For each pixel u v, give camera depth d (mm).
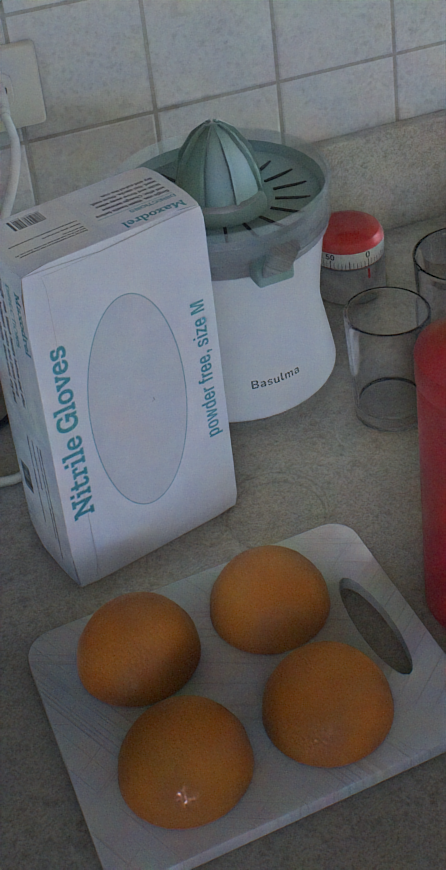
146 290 808
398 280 1145
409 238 1204
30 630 835
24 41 1035
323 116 1160
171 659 768
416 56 1170
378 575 837
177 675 769
